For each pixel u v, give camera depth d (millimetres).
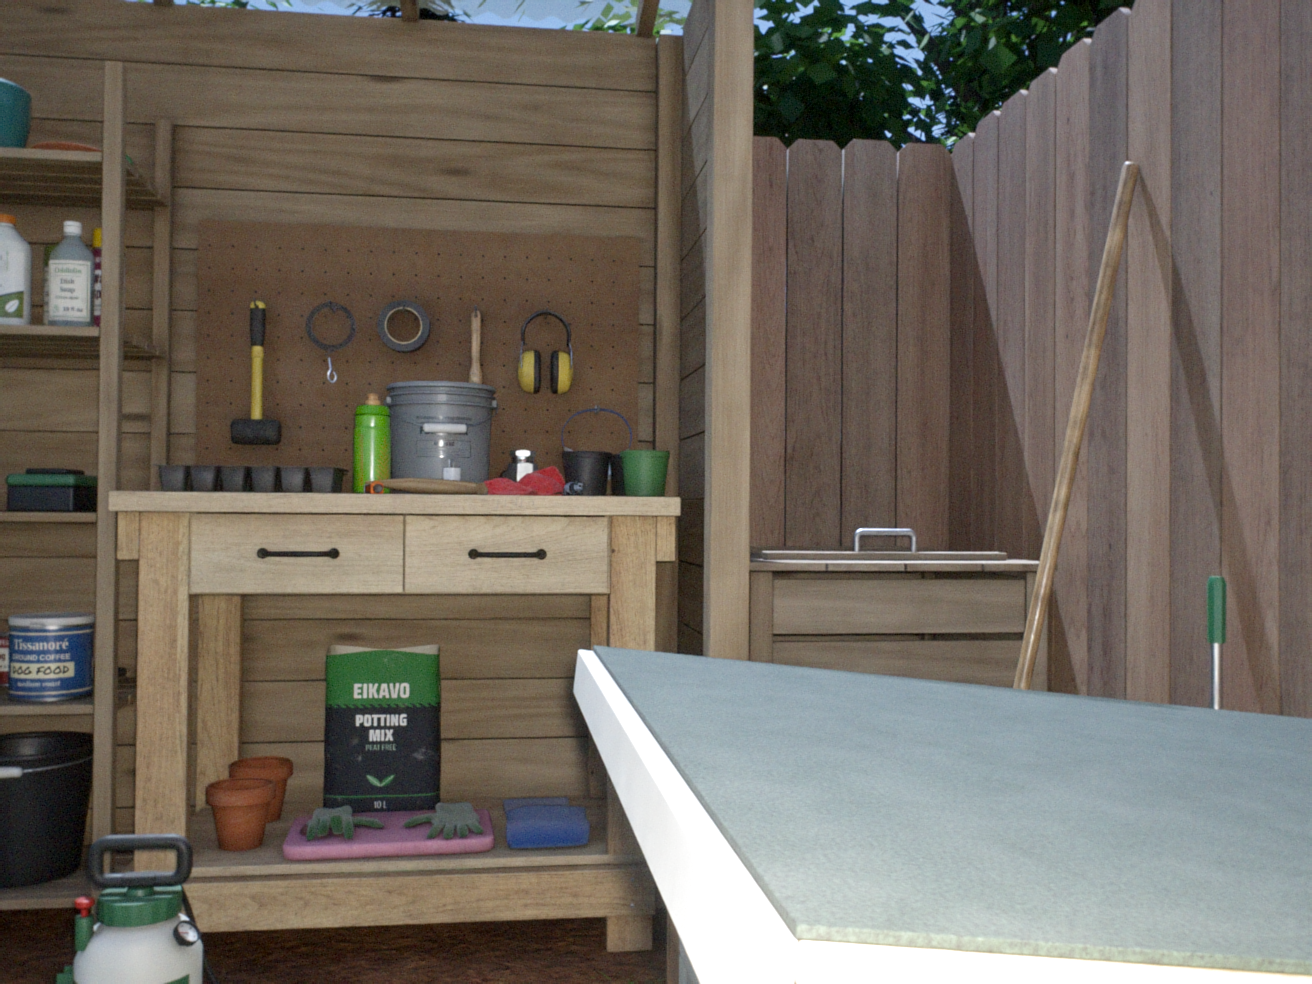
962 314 2936
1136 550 2129
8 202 2616
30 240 2641
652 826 540
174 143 2686
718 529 2062
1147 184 2106
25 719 2626
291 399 2690
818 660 2274
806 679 986
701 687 854
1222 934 385
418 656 2570
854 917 357
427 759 2572
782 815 480
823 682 978
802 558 2349
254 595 2698
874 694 936
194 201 2691
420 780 2566
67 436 2646
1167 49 2048
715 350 2066
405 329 2727
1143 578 2105
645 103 2838
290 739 2705
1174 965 361
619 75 2830
